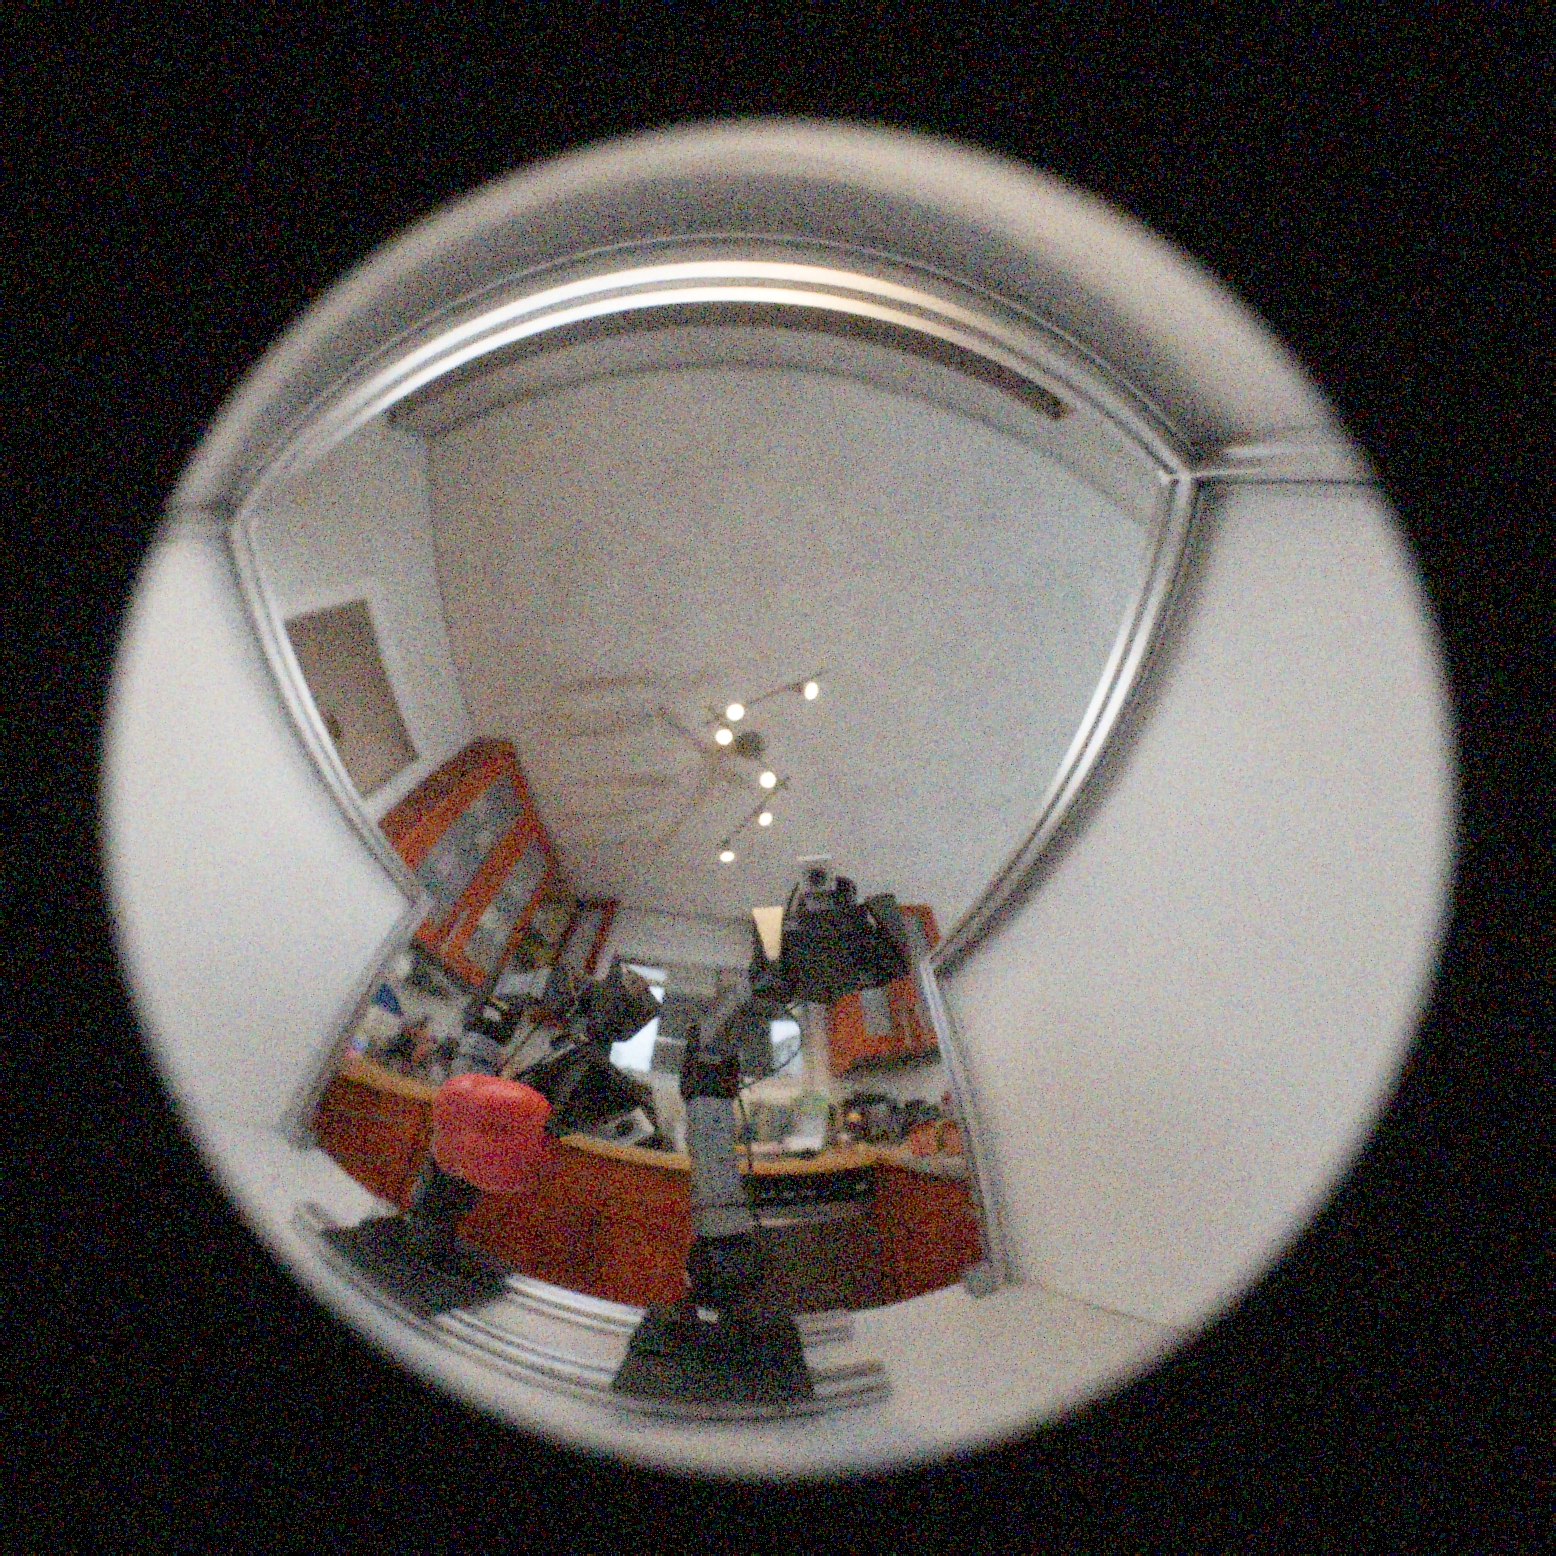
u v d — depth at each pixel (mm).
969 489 749
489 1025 313
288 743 171
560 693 1232
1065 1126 189
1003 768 1506
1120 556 762
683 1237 443
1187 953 139
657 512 833
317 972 192
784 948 220
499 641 1044
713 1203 196
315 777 232
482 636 1013
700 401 580
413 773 907
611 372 447
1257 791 93
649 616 1074
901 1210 492
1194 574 117
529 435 541
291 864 179
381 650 632
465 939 976
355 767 1339
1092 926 265
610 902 2049
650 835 1753
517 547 817
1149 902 195
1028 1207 159
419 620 780
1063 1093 217
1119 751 250
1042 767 1499
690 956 1959
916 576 987
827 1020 1693
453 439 439
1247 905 93
